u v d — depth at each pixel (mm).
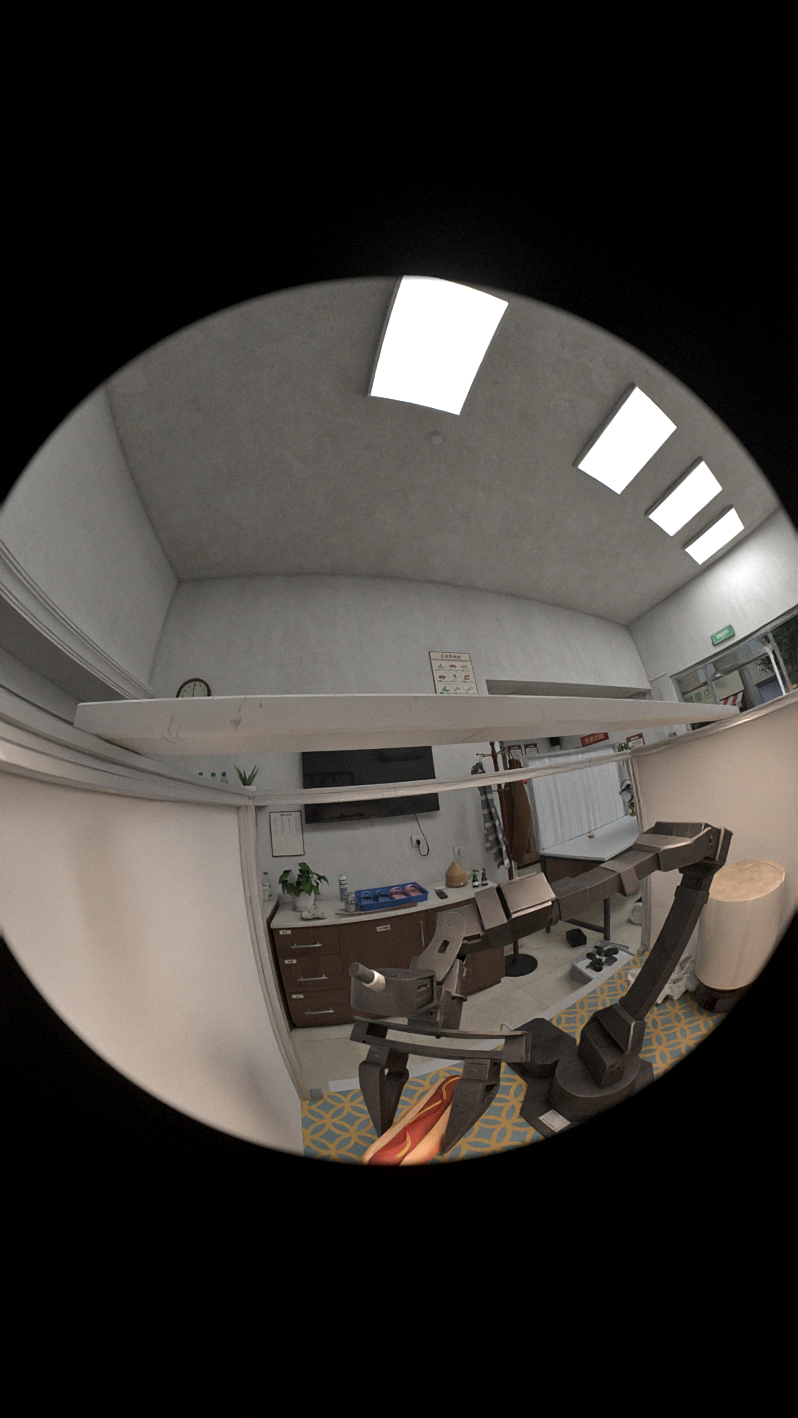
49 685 1034
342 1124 137
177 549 1797
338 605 2417
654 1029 170
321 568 2422
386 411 1120
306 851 1757
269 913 1281
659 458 1062
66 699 1211
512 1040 110
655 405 630
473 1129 113
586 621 3299
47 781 57
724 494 1026
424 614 2600
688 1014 149
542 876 224
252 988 224
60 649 844
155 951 97
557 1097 118
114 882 85
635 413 773
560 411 993
